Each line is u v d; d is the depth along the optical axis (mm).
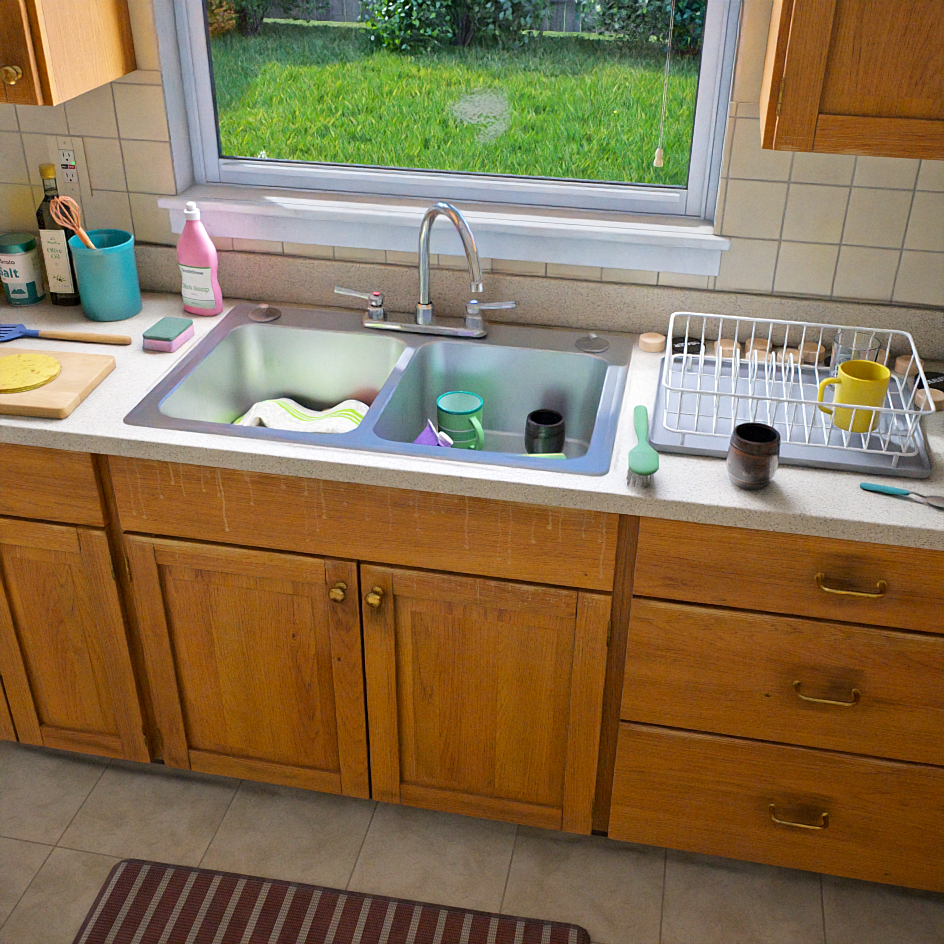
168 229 2365
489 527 1858
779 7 1687
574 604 1904
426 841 2296
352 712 2139
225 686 2173
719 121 2123
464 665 2024
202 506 1956
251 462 1847
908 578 1750
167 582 2073
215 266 2276
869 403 1816
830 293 2155
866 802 1998
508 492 1777
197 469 1918
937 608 1767
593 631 1925
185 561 2029
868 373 1868
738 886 2208
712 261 2163
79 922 2123
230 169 2351
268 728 2208
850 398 1821
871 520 1681
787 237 2116
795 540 1755
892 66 1629
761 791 2034
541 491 1763
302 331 2269
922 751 1916
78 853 2261
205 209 2299
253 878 2206
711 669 1916
